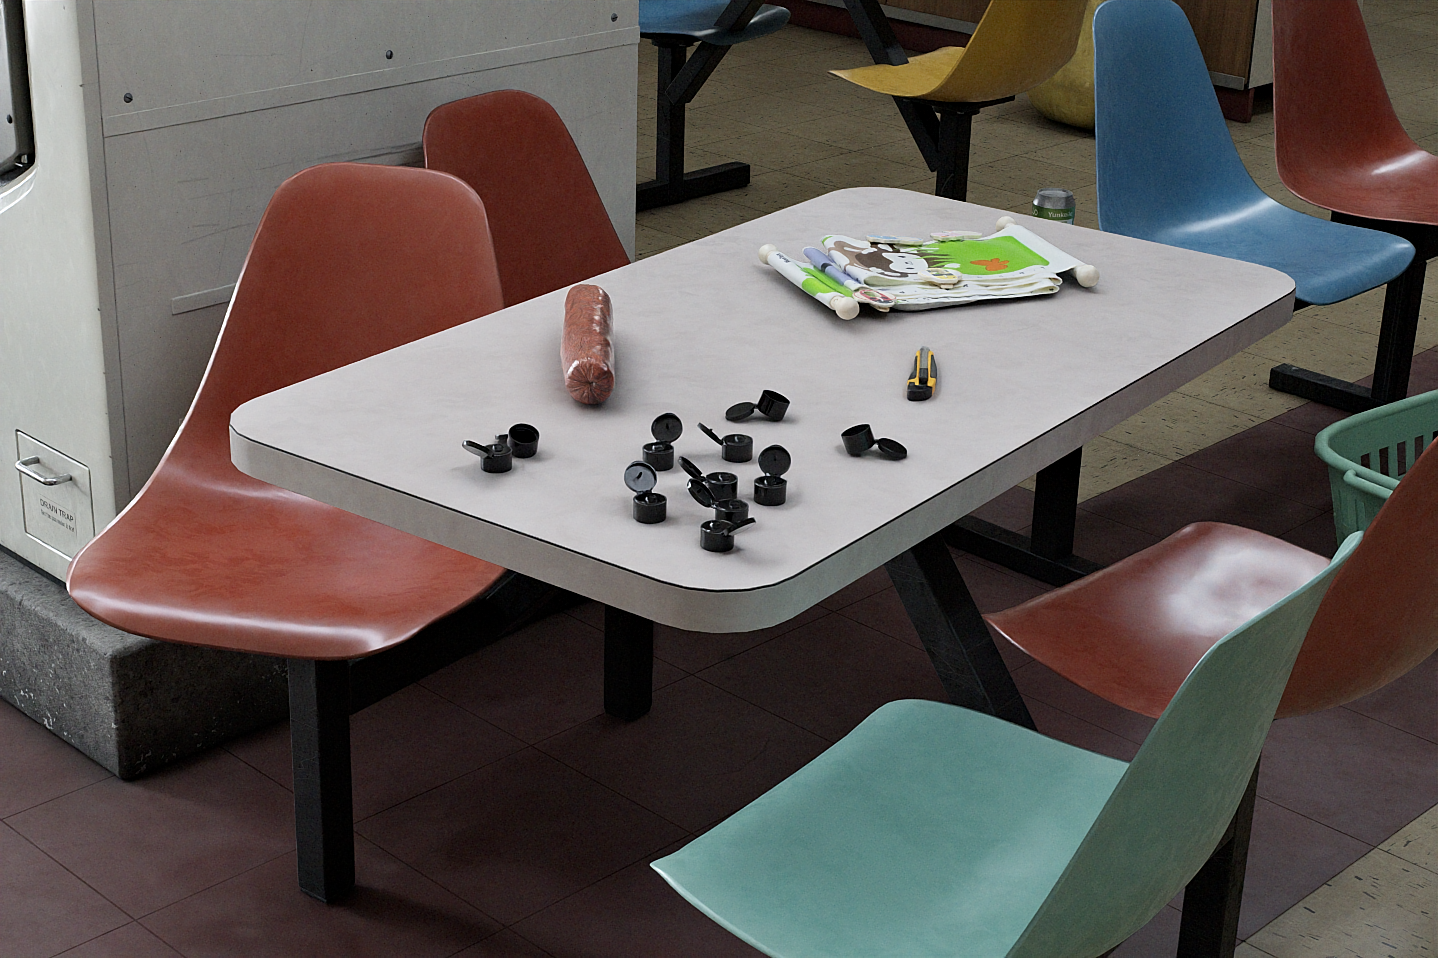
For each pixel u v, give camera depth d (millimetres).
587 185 3120
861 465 2048
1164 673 2338
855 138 6190
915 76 4868
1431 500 2084
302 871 2703
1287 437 4199
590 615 3433
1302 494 3949
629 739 3085
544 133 3071
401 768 2997
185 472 2681
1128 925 1790
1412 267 4158
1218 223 3873
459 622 2763
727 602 1804
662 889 2747
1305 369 4423
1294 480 4007
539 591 2722
